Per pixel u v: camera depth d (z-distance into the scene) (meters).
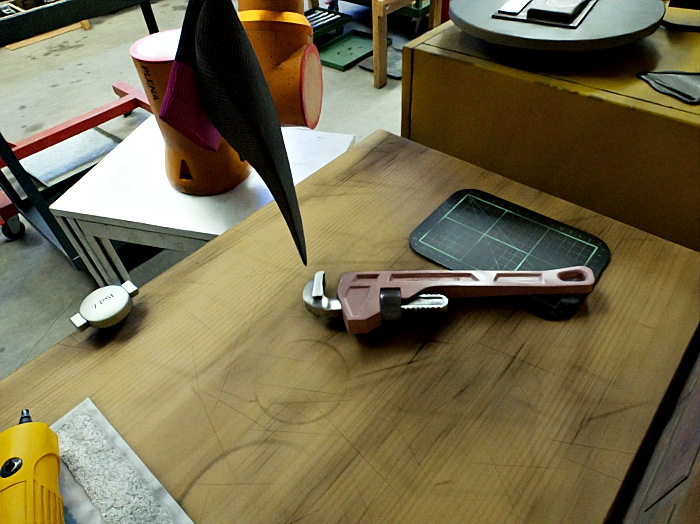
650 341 0.410
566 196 0.602
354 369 0.407
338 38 2.966
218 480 0.348
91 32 3.358
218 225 0.717
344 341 0.428
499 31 0.553
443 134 0.678
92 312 0.440
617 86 0.523
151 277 1.623
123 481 0.347
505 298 0.450
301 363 0.414
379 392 0.390
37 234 1.820
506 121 0.599
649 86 0.519
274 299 0.468
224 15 0.293
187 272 0.501
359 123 2.266
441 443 0.358
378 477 0.343
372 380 0.398
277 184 0.348
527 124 0.582
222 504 0.337
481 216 0.531
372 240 0.519
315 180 0.603
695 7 0.608
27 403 0.403
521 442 0.355
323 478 0.345
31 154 2.026
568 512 0.320
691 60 0.556
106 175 0.830
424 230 0.521
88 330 0.454
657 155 0.502
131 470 0.352
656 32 0.618
